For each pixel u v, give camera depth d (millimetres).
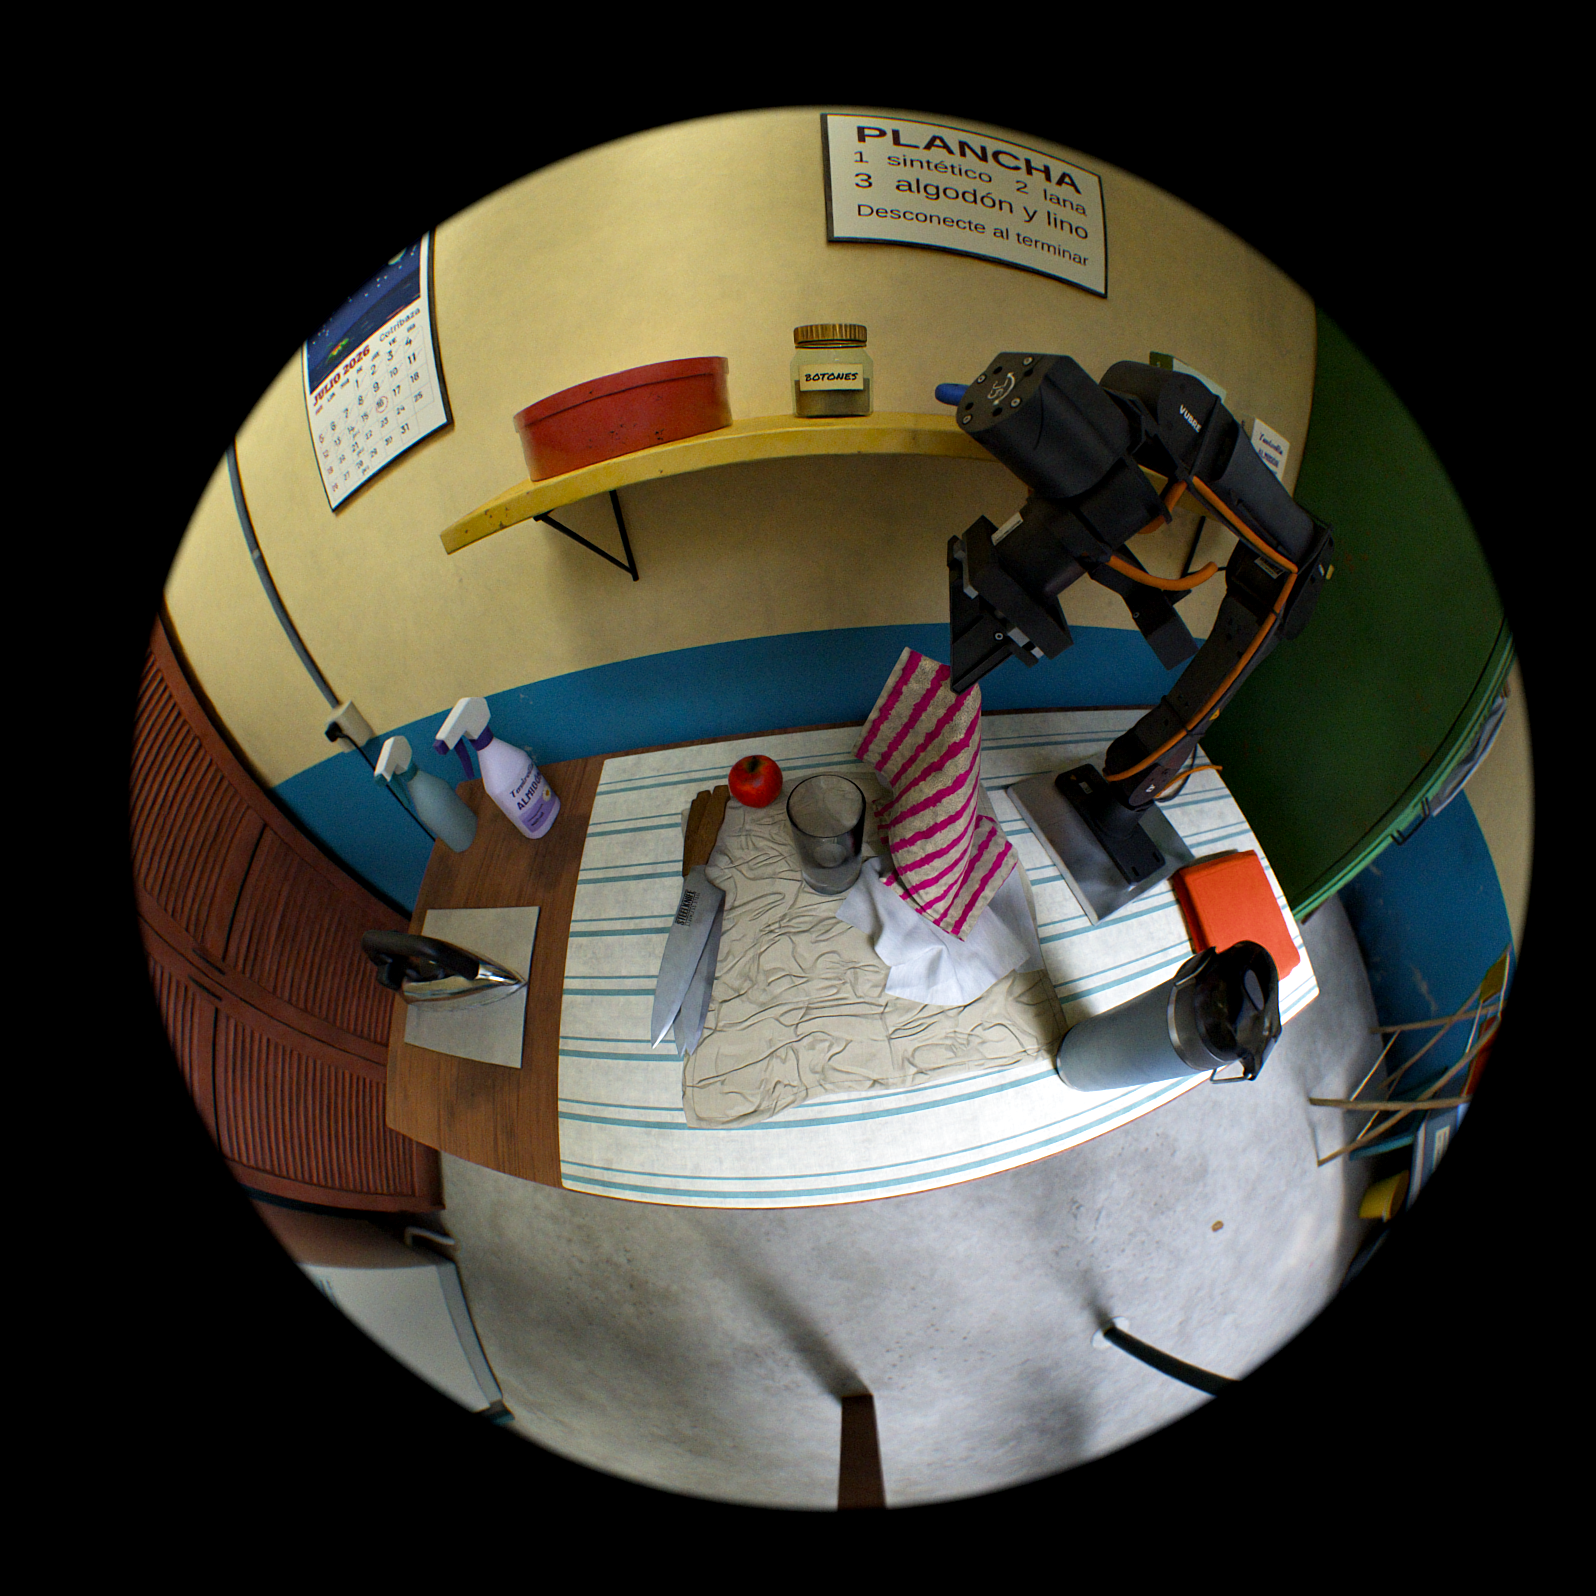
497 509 201
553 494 208
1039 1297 600
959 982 436
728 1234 801
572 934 476
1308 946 1106
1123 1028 269
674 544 437
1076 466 147
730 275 188
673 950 449
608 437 197
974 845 503
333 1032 558
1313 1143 588
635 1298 621
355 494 216
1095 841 514
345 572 289
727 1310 635
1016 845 536
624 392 176
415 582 360
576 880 536
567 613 475
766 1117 359
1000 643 285
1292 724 488
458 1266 501
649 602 491
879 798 586
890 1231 808
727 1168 327
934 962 441
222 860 276
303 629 304
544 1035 410
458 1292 398
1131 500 161
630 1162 323
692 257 160
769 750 644
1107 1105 338
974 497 425
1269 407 208
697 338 245
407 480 249
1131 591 216
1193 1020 191
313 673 358
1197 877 457
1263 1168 636
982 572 210
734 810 581
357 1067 601
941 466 393
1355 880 1089
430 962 382
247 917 346
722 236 143
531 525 368
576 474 203
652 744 685
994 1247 742
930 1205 849
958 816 391
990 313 231
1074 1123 333
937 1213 832
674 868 531
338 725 434
